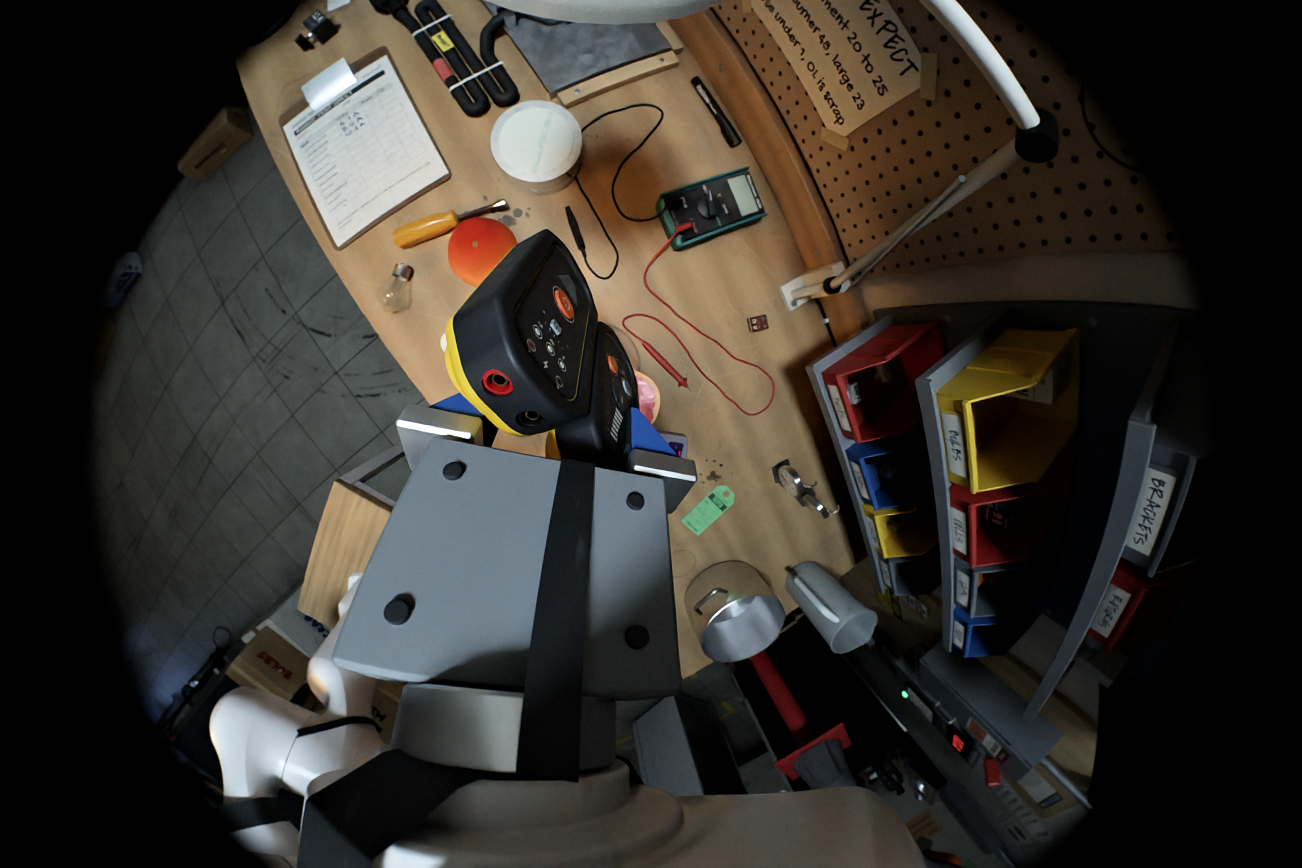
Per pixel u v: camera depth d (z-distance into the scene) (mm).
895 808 1699
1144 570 142
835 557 806
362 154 357
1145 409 116
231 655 1277
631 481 116
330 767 239
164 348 861
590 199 464
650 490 116
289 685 911
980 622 407
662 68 405
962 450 295
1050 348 235
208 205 758
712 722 2094
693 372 582
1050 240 206
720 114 441
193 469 1058
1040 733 444
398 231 393
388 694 1296
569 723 56
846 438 521
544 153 391
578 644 69
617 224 484
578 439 149
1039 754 410
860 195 382
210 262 849
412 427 105
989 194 236
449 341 106
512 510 93
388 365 1212
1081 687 362
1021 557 316
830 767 974
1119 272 165
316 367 1135
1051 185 174
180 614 1188
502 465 102
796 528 743
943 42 160
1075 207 165
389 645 60
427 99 357
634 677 74
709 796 66
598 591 86
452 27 306
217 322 939
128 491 921
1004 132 180
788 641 1913
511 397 110
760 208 483
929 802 1127
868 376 489
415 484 87
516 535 89
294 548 1311
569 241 477
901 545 580
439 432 108
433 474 91
